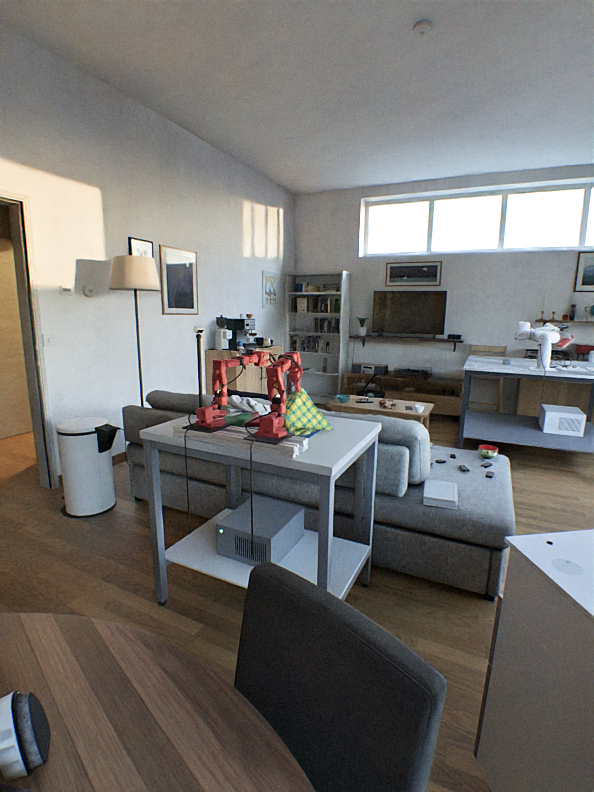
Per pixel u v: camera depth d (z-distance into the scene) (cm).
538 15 218.6
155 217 356.2
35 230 263.8
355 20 229.3
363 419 199.3
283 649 63.7
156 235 359.5
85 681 57.6
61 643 64.3
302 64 273.5
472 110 330.0
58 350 287.6
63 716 52.1
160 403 255.6
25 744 43.6
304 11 222.8
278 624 65.1
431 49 253.6
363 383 561.3
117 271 290.3
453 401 497.8
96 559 209.9
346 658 55.8
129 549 220.0
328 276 581.7
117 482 306.9
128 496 284.0
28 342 273.4
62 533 233.7
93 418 263.0
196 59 268.4
